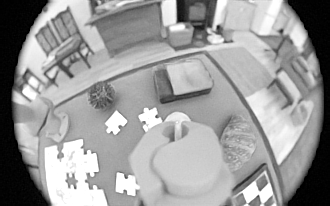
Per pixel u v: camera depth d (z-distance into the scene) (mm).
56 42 1048
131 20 1174
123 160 207
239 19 1638
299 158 583
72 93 1259
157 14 1227
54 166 180
